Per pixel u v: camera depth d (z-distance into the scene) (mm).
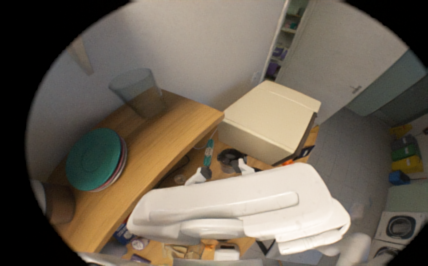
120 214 124
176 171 596
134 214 96
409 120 1820
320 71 1190
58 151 133
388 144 2060
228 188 114
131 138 184
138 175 156
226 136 576
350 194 1444
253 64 603
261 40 460
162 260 359
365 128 2184
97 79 139
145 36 145
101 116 193
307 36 880
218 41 297
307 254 489
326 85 1306
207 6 160
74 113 137
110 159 140
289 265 938
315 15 616
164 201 115
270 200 92
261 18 316
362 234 283
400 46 410
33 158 86
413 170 1297
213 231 76
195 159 637
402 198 1096
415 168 1240
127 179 151
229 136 559
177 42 209
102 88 159
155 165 167
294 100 559
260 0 219
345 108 2424
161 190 134
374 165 1731
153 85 259
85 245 82
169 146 184
